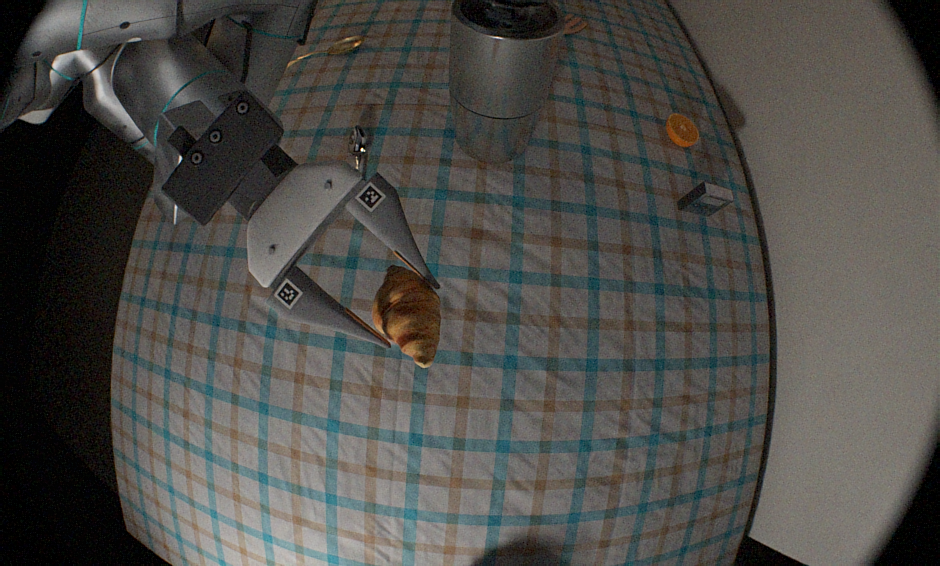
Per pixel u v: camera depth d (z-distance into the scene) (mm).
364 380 382
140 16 87
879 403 160
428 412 375
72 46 56
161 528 280
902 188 143
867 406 181
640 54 558
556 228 440
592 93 512
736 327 409
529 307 411
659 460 358
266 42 208
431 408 376
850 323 250
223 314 395
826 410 262
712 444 361
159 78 140
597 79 523
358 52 528
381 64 517
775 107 401
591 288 420
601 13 597
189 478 321
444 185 452
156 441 330
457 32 259
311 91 500
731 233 451
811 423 286
